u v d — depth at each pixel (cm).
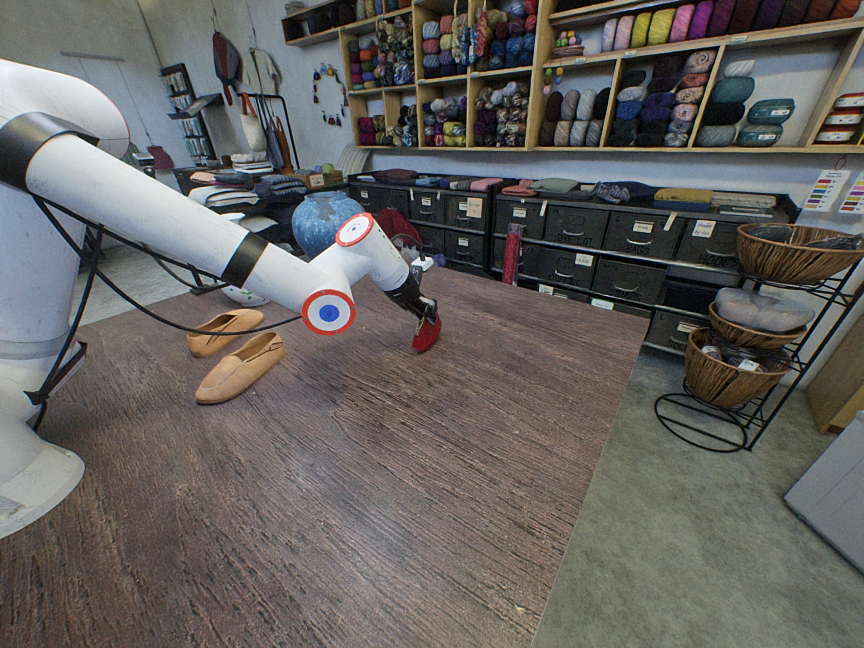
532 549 43.7
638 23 159.0
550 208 196.7
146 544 45.5
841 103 134.6
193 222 39.8
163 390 73.0
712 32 147.1
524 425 61.7
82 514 49.4
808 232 133.9
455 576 41.3
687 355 161.0
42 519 49.0
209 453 58.2
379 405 67.2
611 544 125.8
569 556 122.7
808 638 102.1
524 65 186.2
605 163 204.1
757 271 128.5
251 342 79.9
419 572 41.7
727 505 137.5
